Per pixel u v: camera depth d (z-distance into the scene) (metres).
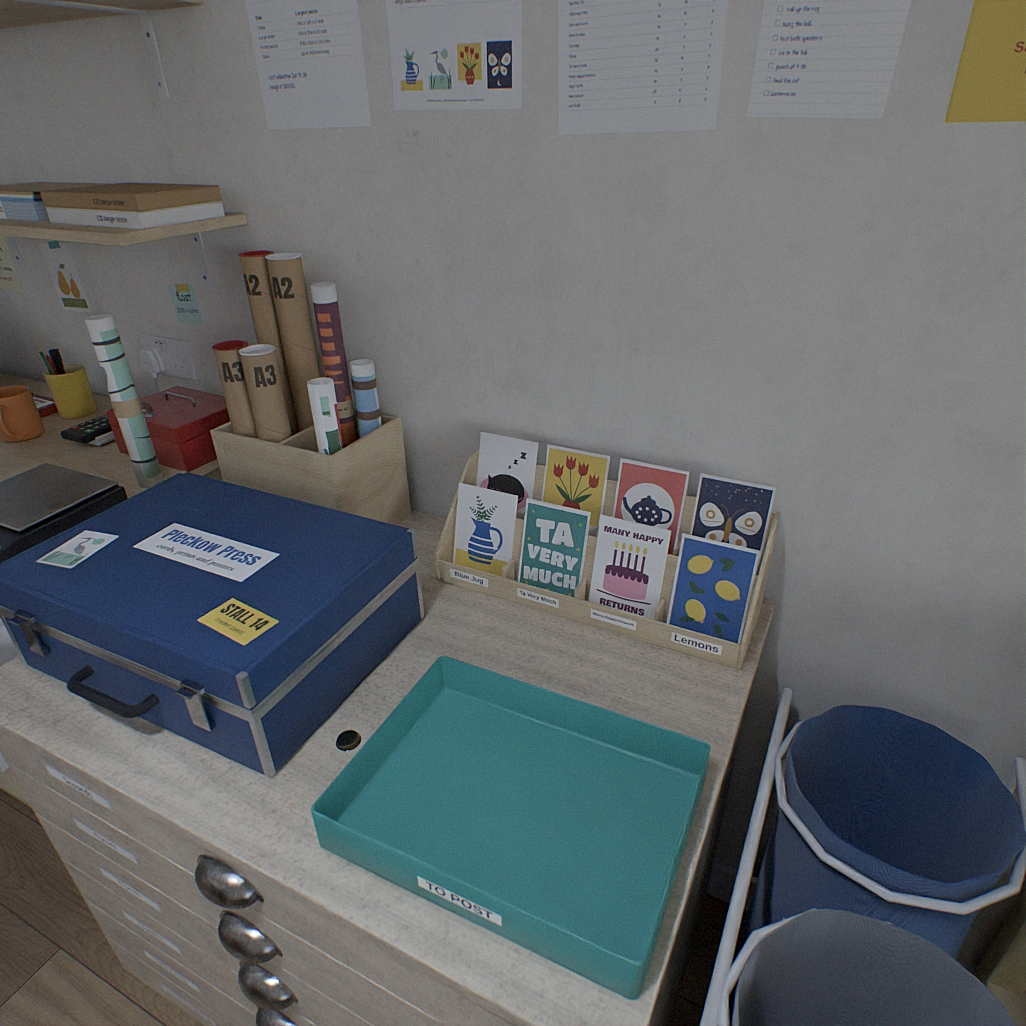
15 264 1.616
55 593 0.859
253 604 0.833
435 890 0.658
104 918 1.175
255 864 0.714
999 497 0.890
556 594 1.039
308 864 0.713
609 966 0.585
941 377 0.858
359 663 0.920
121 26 1.174
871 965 0.790
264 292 1.165
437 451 1.288
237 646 0.767
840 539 1.012
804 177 0.827
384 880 0.696
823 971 0.818
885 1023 0.820
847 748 1.073
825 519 1.009
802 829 0.888
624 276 0.980
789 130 0.812
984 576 0.944
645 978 0.613
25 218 1.210
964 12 0.699
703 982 1.345
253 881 0.765
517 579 1.117
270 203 1.202
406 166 1.054
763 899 1.059
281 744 0.806
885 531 0.977
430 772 0.805
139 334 1.515
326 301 1.126
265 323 1.190
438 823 0.747
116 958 1.402
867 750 1.066
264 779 0.806
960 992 0.725
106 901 1.113
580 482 1.090
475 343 1.143
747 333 0.939
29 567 0.911
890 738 1.044
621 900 0.670
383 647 0.967
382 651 0.967
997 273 0.785
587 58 0.874
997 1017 0.691
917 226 0.799
